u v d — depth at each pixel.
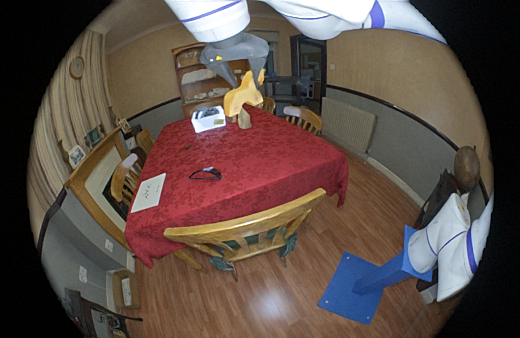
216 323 0.639
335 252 0.987
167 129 1.280
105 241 0.649
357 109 1.575
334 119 2.057
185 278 0.889
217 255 0.554
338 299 0.693
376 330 0.392
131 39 0.846
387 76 0.979
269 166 0.622
